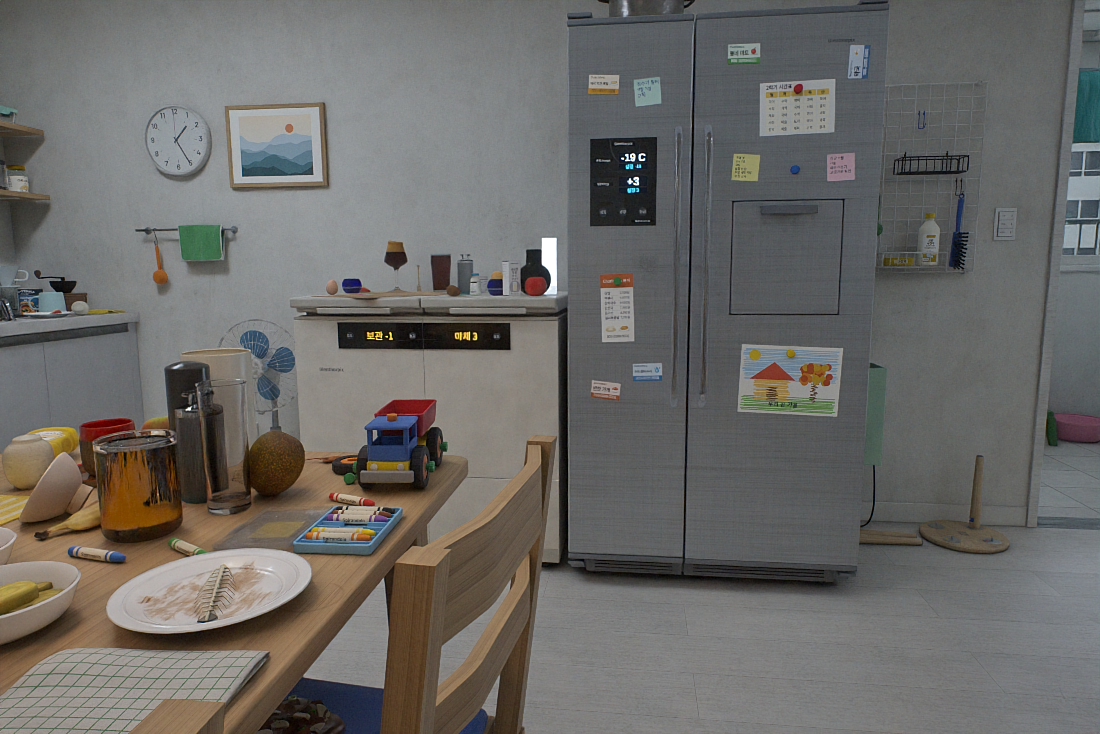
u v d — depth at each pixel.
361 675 1.827
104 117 3.096
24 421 2.628
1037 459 2.791
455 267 2.993
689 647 1.952
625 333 2.193
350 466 1.047
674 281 2.097
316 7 2.915
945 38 2.640
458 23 2.853
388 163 2.967
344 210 3.019
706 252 2.072
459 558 0.579
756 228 2.099
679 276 2.095
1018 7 2.596
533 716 1.656
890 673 1.821
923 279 2.767
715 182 2.098
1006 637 1.994
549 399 2.355
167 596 0.649
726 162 2.087
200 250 3.061
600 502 2.278
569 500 2.291
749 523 2.227
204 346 3.187
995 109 2.652
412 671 0.529
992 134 2.665
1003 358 2.770
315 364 2.442
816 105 2.034
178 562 0.699
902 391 2.835
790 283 2.108
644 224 2.139
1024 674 1.813
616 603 2.210
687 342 2.258
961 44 2.637
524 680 0.942
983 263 2.731
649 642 1.979
